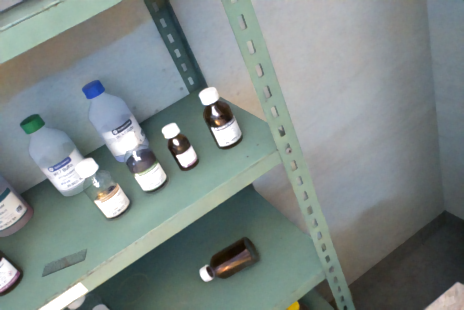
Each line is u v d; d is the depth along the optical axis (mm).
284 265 882
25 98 819
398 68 1272
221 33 957
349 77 1194
